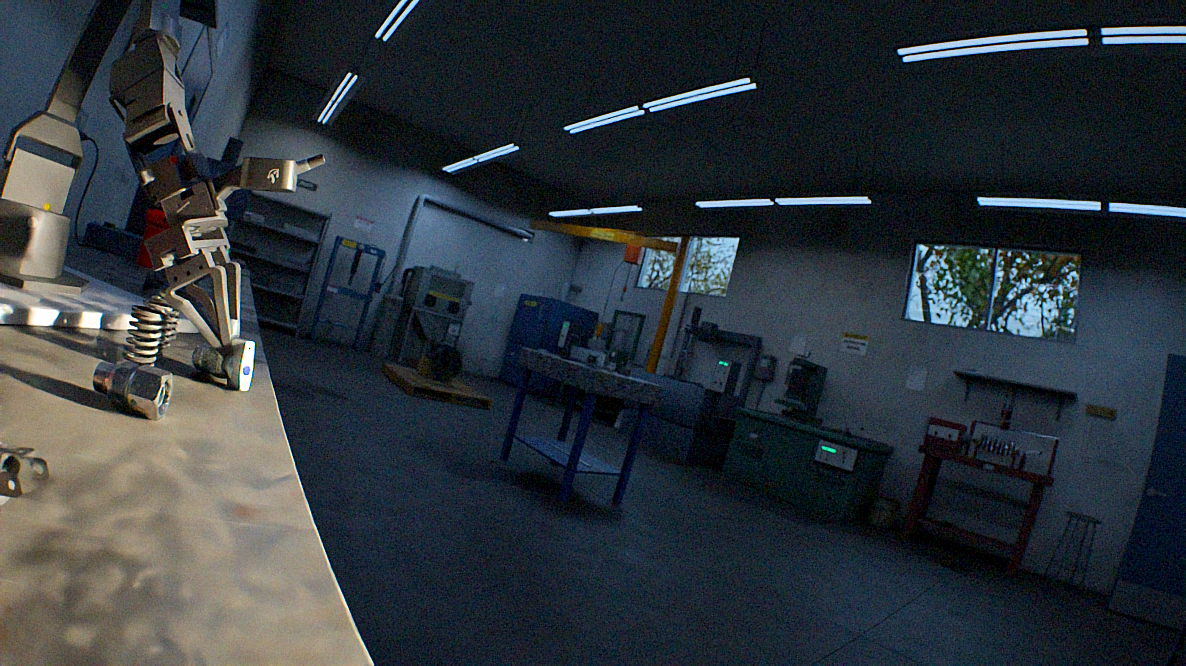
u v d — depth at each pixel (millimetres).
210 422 300
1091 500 3229
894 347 5260
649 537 2961
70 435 189
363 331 8109
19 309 290
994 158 4034
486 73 5725
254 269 6956
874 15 3000
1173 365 2486
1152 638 1832
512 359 9359
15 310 286
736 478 5520
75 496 147
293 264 7004
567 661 1473
